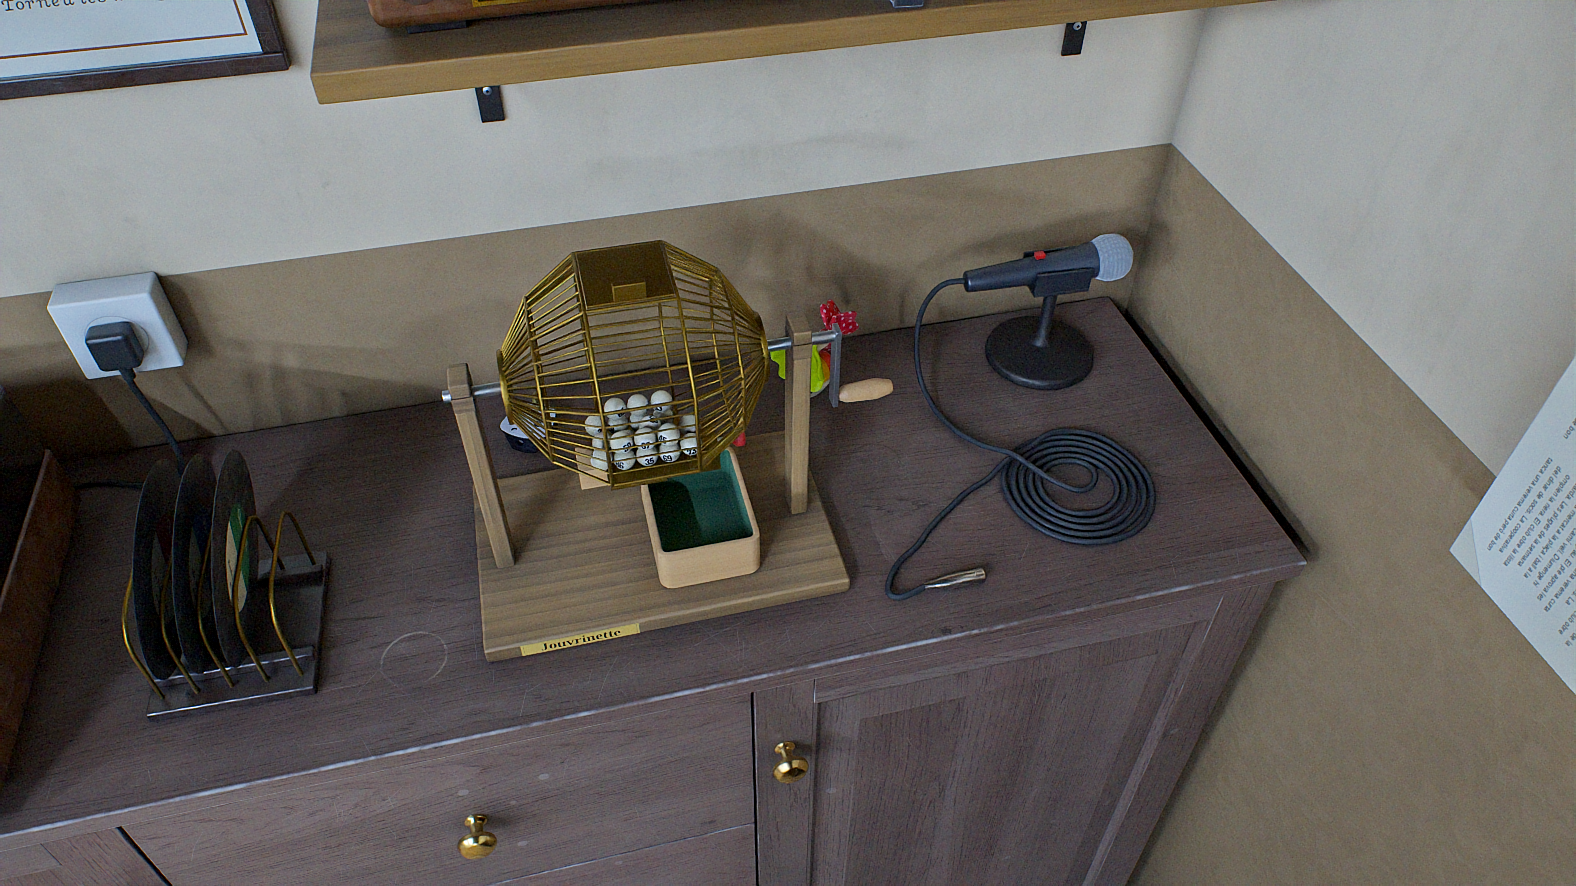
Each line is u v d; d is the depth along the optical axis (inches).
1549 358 30.58
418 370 45.39
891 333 49.86
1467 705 35.72
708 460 34.64
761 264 45.97
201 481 35.45
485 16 29.09
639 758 39.44
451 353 45.21
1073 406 46.47
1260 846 49.27
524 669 37.13
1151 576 40.06
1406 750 38.90
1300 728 44.84
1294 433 42.05
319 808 36.73
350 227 40.36
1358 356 37.95
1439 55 32.50
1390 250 35.68
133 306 38.83
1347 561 40.29
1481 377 32.97
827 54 40.30
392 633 38.14
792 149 42.63
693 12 30.46
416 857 40.32
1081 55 42.91
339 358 44.06
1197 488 43.16
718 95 40.35
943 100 42.78
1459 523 34.76
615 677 36.92
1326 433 40.24
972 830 50.58
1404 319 35.59
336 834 38.03
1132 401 46.71
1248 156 41.96
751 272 46.12
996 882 55.50
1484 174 31.66
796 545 40.10
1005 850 53.05
